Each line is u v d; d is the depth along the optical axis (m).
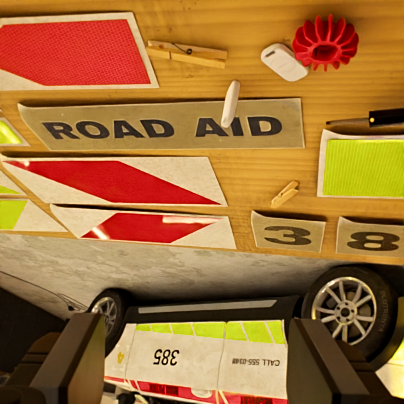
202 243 1.041
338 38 0.438
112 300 5.099
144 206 0.922
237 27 0.485
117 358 4.643
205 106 0.602
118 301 5.010
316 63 0.470
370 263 3.378
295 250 1.000
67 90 0.627
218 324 3.975
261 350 3.602
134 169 0.781
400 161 0.635
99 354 0.117
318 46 0.468
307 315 3.468
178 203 0.874
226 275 4.161
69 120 0.671
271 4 0.453
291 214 0.850
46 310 7.089
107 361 4.723
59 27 0.517
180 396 3.963
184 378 3.973
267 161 0.704
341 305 3.373
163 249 3.816
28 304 6.661
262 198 0.813
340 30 0.436
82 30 0.517
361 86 0.532
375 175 0.673
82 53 0.549
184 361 4.046
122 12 0.491
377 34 0.464
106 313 5.137
